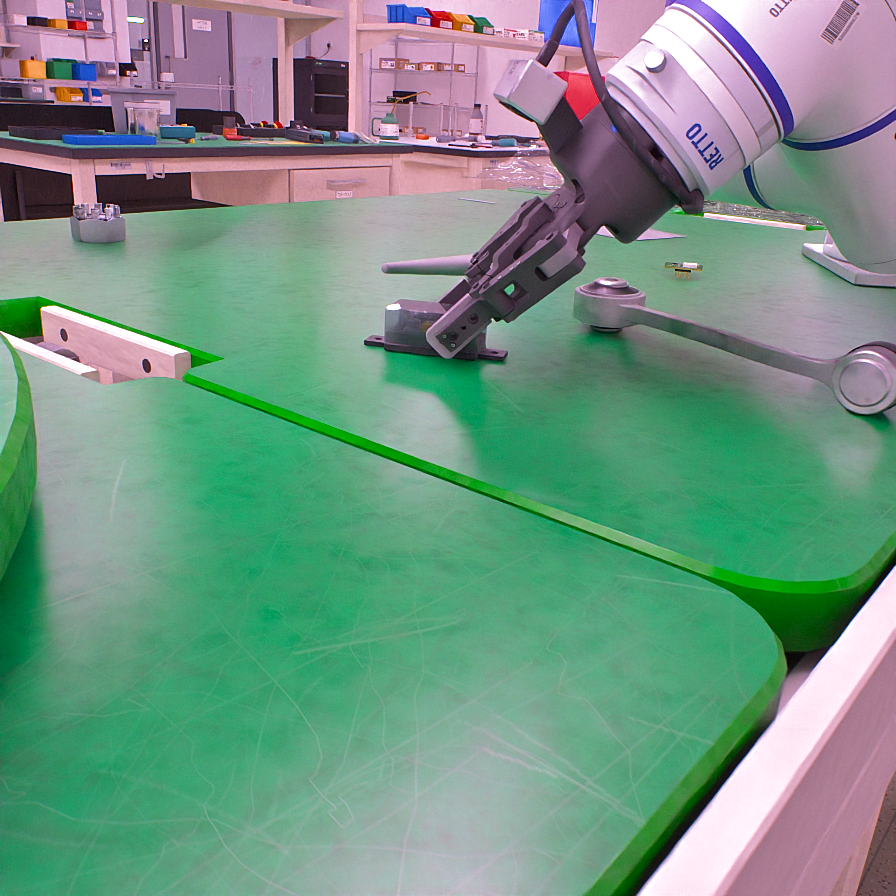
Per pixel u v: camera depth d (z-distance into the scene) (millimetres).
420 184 3522
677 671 262
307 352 560
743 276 900
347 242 976
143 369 571
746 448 439
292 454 402
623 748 229
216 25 9937
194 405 457
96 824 197
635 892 204
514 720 237
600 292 631
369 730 231
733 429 464
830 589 317
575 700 247
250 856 191
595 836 201
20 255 811
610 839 201
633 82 492
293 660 257
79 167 2143
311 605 285
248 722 231
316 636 269
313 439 421
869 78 490
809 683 270
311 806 205
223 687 244
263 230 1027
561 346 605
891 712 345
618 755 227
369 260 878
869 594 336
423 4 9799
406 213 1240
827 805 281
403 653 263
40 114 2692
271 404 465
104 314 624
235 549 317
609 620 286
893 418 495
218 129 2916
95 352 604
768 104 484
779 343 644
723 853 206
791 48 468
